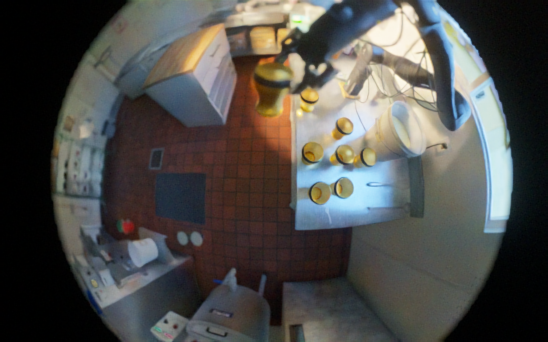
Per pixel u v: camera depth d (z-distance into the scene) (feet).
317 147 1.782
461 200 0.780
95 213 3.571
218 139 5.116
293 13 2.724
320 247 4.602
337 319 2.009
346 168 1.985
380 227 2.856
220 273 4.409
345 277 4.115
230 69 4.540
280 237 4.654
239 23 3.211
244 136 5.131
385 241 2.554
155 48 2.867
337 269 4.465
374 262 2.773
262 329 1.863
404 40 1.169
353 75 1.706
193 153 5.042
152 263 2.659
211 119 4.723
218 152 5.046
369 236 3.275
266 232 4.675
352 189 1.668
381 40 1.848
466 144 0.669
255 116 5.246
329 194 1.682
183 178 4.884
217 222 4.700
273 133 5.147
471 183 0.604
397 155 1.474
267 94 0.767
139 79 4.081
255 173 4.947
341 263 4.500
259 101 0.916
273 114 0.975
